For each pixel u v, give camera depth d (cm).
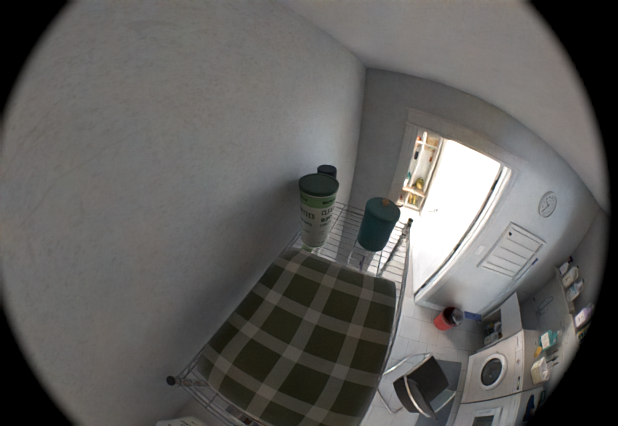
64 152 5.6
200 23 11.8
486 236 99.6
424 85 78.0
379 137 116.7
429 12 11.7
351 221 173.9
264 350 23.0
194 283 27.4
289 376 19.4
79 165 7.7
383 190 138.6
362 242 53.0
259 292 33.4
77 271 8.2
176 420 15.6
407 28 21.9
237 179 31.0
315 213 44.7
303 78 37.3
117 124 10.4
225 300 37.4
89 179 9.2
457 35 14.2
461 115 73.8
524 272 73.6
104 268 11.9
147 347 17.5
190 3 8.5
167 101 14.7
